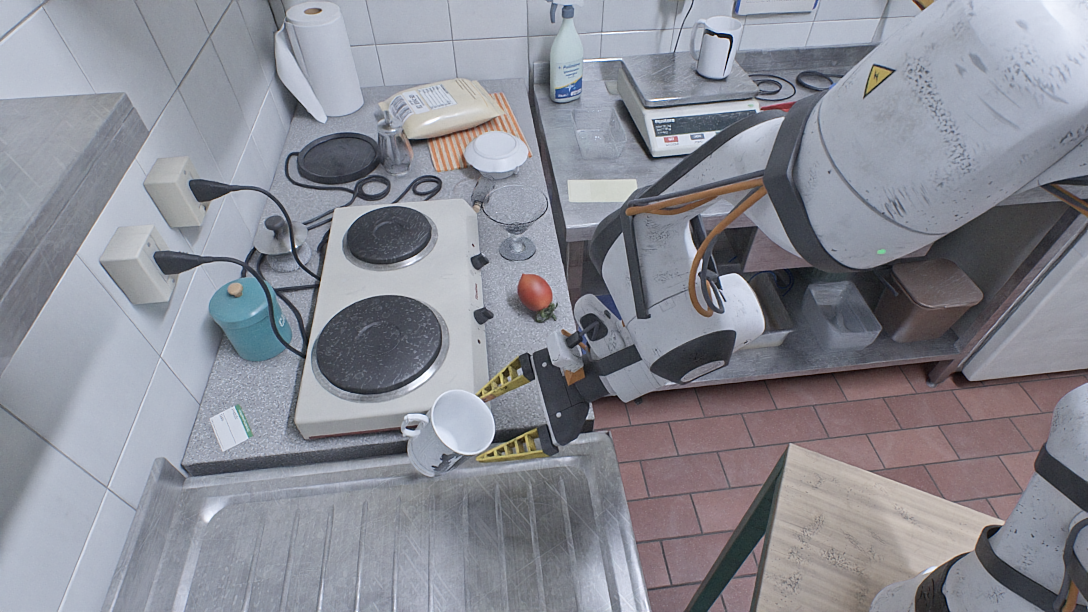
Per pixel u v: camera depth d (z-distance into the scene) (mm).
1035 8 244
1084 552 405
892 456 1820
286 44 1366
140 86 836
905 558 718
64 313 649
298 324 998
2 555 543
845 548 726
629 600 703
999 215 1741
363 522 771
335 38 1337
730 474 1778
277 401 893
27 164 344
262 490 797
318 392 825
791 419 1909
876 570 708
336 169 1278
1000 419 1909
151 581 713
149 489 734
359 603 706
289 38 1370
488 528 769
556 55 1447
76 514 639
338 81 1400
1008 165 275
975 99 262
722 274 1994
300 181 1275
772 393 1977
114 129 387
